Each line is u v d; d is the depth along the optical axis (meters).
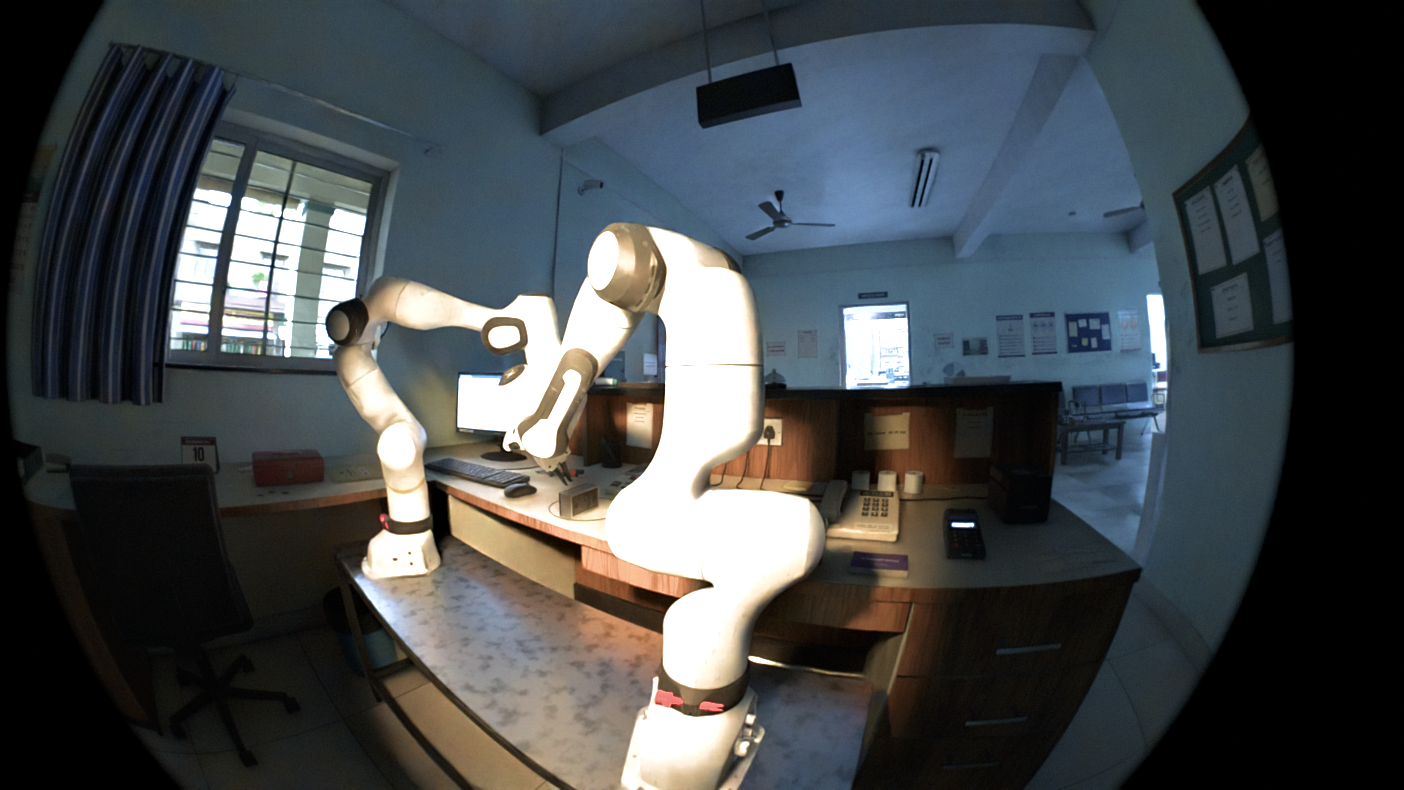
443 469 1.267
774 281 6.027
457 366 1.885
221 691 0.386
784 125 2.711
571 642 0.611
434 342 1.770
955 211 3.791
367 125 1.378
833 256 5.558
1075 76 1.019
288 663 0.747
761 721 0.396
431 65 1.629
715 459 0.387
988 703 0.363
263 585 0.868
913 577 0.519
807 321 5.728
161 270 0.615
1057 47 0.918
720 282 0.401
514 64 2.021
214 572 0.443
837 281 5.515
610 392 1.434
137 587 0.232
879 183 3.460
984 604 0.425
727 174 3.606
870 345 9.335
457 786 0.482
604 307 0.576
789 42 1.546
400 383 1.597
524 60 1.997
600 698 0.461
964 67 1.637
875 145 2.797
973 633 0.423
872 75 1.970
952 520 0.645
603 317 0.585
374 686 0.738
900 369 8.886
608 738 0.375
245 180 1.003
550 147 2.501
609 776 0.305
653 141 3.051
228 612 0.443
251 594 0.811
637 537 0.398
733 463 1.364
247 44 0.762
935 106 2.110
